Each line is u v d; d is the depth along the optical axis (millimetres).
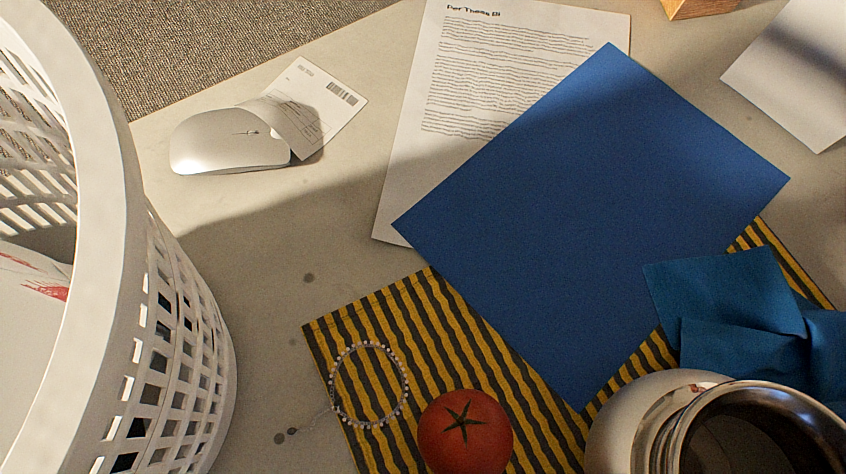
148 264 201
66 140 264
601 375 397
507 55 511
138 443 201
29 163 302
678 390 300
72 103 162
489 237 436
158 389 383
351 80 497
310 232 438
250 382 391
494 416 335
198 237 434
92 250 144
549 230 441
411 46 515
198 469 312
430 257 429
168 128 473
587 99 493
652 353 405
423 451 337
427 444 334
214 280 420
